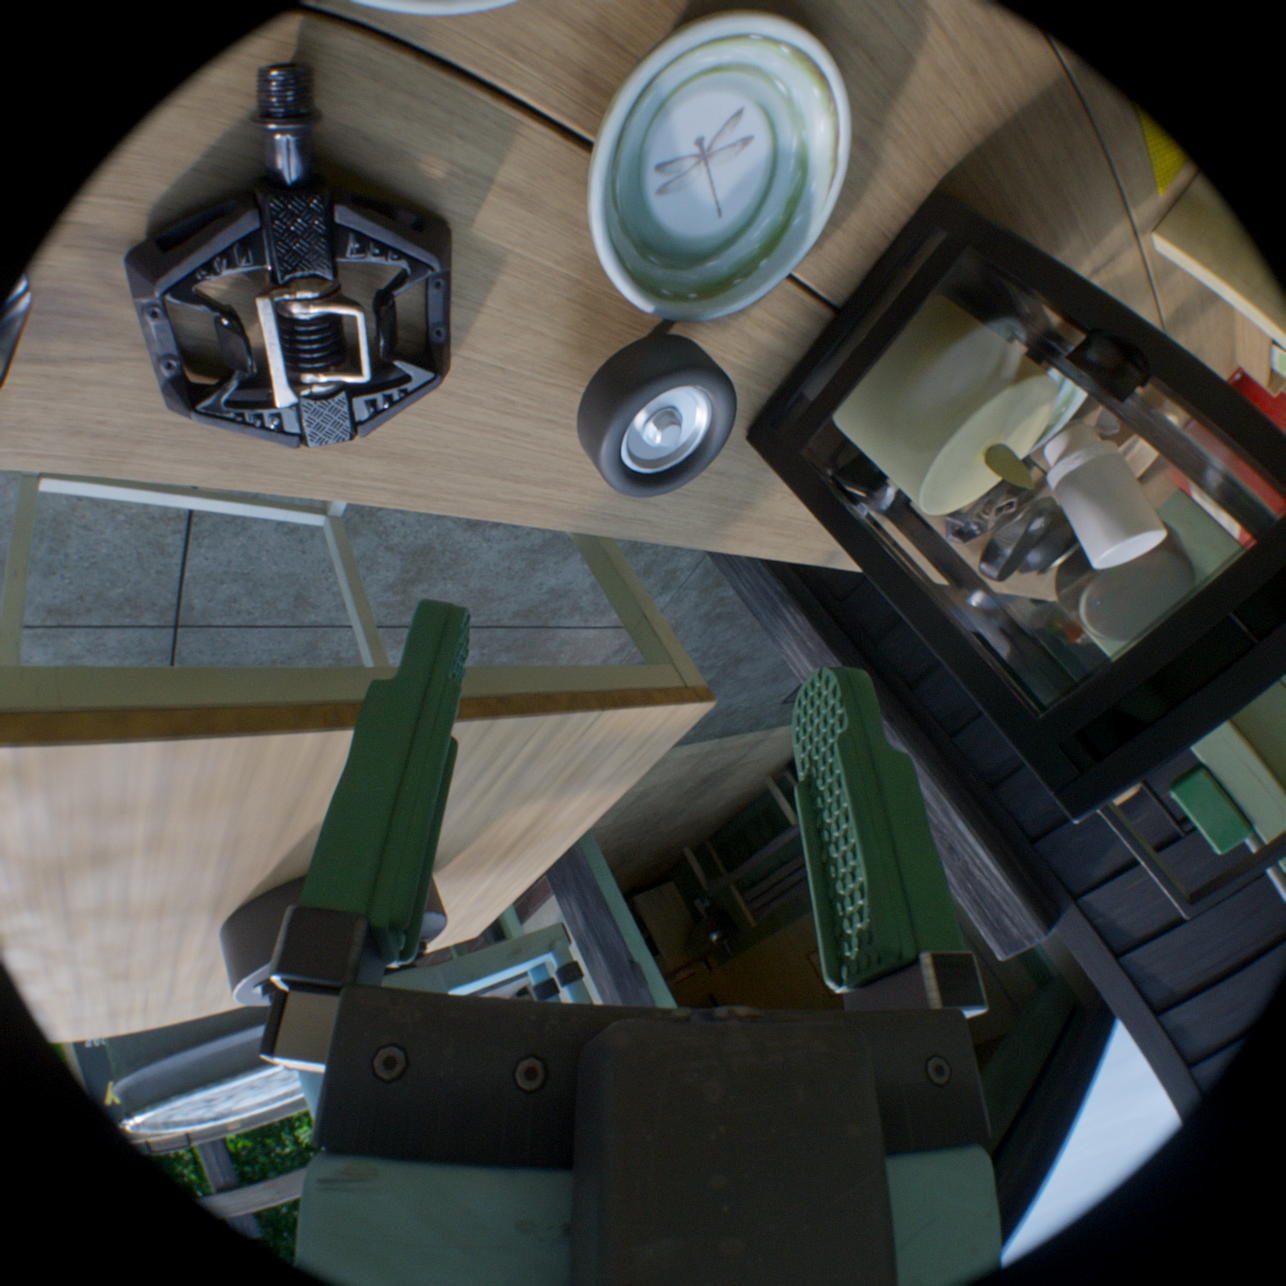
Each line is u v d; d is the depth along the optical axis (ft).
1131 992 3.831
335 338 0.564
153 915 1.114
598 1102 0.199
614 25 0.503
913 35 0.615
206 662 4.434
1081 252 1.078
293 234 0.474
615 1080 0.198
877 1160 0.196
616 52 0.524
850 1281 0.167
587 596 6.167
